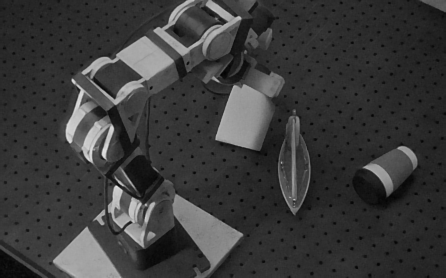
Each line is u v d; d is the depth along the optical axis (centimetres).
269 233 190.2
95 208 194.5
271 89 176.5
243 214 192.0
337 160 198.0
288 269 184.7
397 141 199.9
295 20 219.7
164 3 224.6
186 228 189.0
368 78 209.4
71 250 187.6
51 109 209.0
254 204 193.1
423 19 218.5
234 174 197.3
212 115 205.9
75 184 197.9
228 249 186.0
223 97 208.5
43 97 210.9
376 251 185.9
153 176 170.4
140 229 180.3
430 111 203.7
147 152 174.0
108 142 156.6
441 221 188.9
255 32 169.0
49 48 218.7
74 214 193.9
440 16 218.2
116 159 159.7
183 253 184.9
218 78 175.7
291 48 215.2
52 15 224.3
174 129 204.4
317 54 213.8
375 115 203.8
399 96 206.3
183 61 158.7
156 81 157.4
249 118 196.0
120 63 158.1
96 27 221.5
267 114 194.4
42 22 223.2
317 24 218.7
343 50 214.2
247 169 197.9
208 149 201.1
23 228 192.7
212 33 160.1
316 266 184.8
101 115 157.5
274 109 192.1
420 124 202.0
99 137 156.3
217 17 169.7
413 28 216.6
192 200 194.4
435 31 215.8
